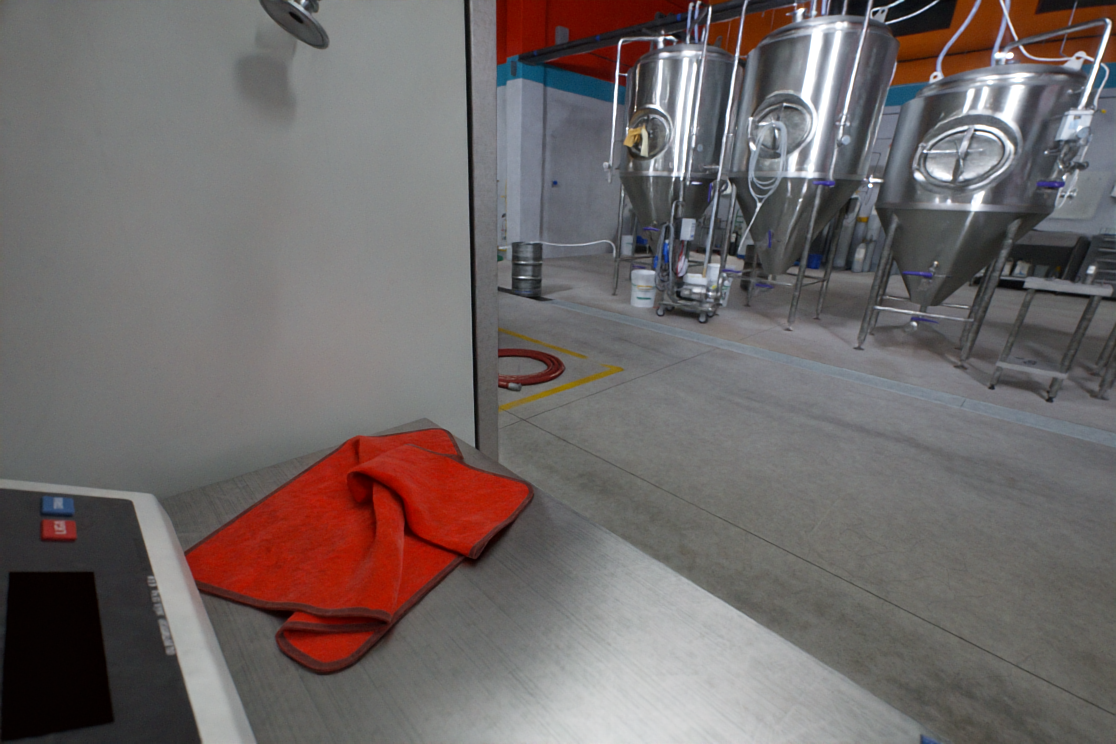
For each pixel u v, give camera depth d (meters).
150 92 0.363
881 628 1.400
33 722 0.169
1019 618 1.456
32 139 0.330
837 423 2.721
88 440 0.396
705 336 4.377
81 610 0.223
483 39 0.536
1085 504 2.047
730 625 0.308
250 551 0.351
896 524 1.866
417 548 0.360
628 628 0.303
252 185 0.424
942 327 5.084
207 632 0.252
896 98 8.584
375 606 0.292
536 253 5.596
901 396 3.152
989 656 1.327
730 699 0.262
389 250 0.529
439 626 0.299
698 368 3.528
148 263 0.390
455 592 0.325
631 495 1.990
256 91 0.407
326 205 0.471
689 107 4.760
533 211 8.635
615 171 9.987
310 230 0.467
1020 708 1.191
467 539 0.360
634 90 5.012
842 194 4.323
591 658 0.282
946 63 8.033
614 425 2.596
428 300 0.581
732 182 4.730
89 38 0.335
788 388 3.213
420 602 0.316
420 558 0.351
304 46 0.421
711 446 2.412
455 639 0.291
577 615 0.311
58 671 0.190
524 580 0.338
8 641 0.193
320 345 0.506
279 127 0.425
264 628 0.293
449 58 0.513
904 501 2.015
